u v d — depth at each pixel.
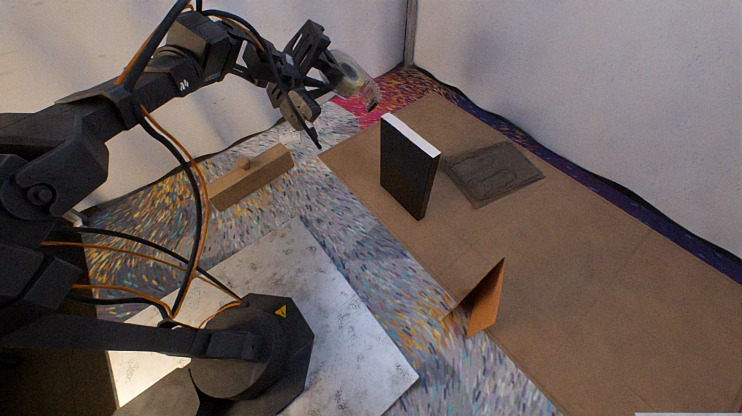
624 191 0.757
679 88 0.505
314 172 0.728
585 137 0.670
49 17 0.452
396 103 0.884
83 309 1.416
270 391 0.441
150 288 0.562
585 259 0.574
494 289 0.427
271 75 0.392
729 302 0.519
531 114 0.756
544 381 0.457
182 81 0.261
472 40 0.784
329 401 0.439
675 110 0.528
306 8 0.677
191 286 0.550
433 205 0.659
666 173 0.598
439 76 0.939
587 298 0.530
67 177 0.147
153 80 0.232
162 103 0.243
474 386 0.456
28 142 0.149
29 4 0.431
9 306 0.128
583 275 0.556
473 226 0.625
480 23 0.738
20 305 0.131
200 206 0.317
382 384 0.451
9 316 0.131
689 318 0.505
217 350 0.320
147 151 0.674
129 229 0.643
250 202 0.678
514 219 0.632
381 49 0.901
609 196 0.663
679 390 0.445
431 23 0.866
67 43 0.483
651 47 0.502
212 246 0.613
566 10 0.579
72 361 1.283
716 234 0.572
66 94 0.516
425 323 0.513
